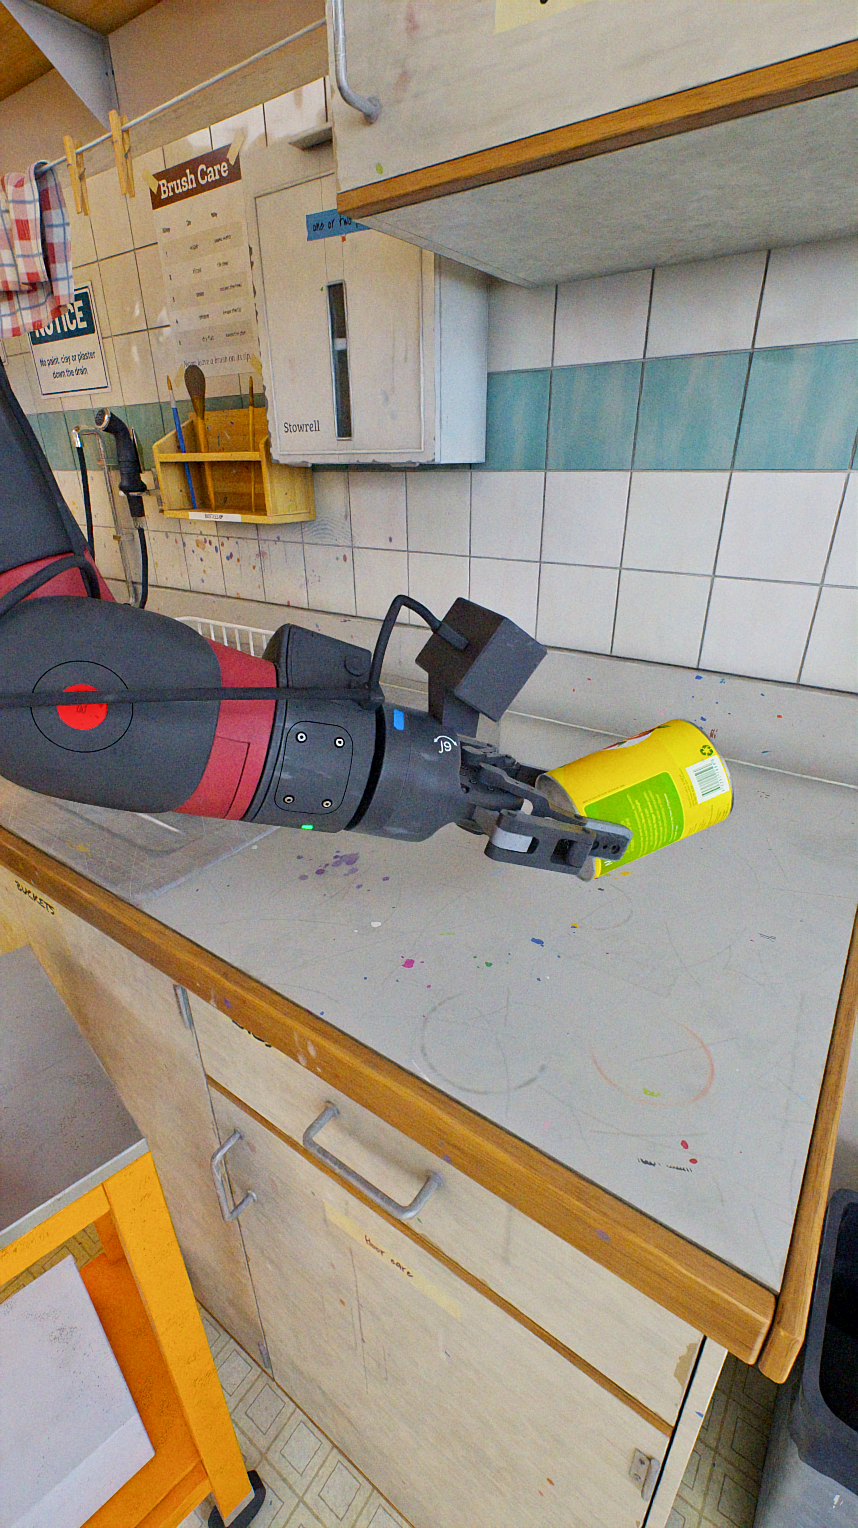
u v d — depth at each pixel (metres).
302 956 0.493
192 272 1.023
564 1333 0.430
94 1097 0.563
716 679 0.775
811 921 0.523
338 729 0.317
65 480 1.429
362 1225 0.550
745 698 0.764
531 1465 0.529
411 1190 0.480
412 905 0.548
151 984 0.629
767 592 0.725
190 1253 0.905
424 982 0.467
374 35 0.454
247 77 0.860
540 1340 0.451
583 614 0.857
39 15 0.906
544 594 0.878
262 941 0.509
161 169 0.988
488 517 0.885
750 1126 0.364
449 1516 0.683
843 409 0.631
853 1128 0.906
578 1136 0.360
